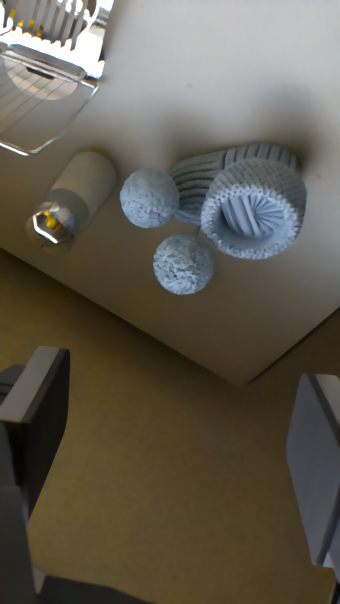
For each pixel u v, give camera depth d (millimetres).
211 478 450
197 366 514
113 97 343
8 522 61
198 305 427
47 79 353
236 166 293
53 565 384
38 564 382
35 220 337
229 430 481
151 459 449
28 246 479
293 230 276
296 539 433
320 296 363
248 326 415
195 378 505
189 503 433
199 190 326
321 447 92
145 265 427
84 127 369
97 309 526
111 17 306
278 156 298
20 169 424
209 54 293
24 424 93
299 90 280
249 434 483
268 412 502
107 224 418
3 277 523
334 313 367
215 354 454
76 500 416
